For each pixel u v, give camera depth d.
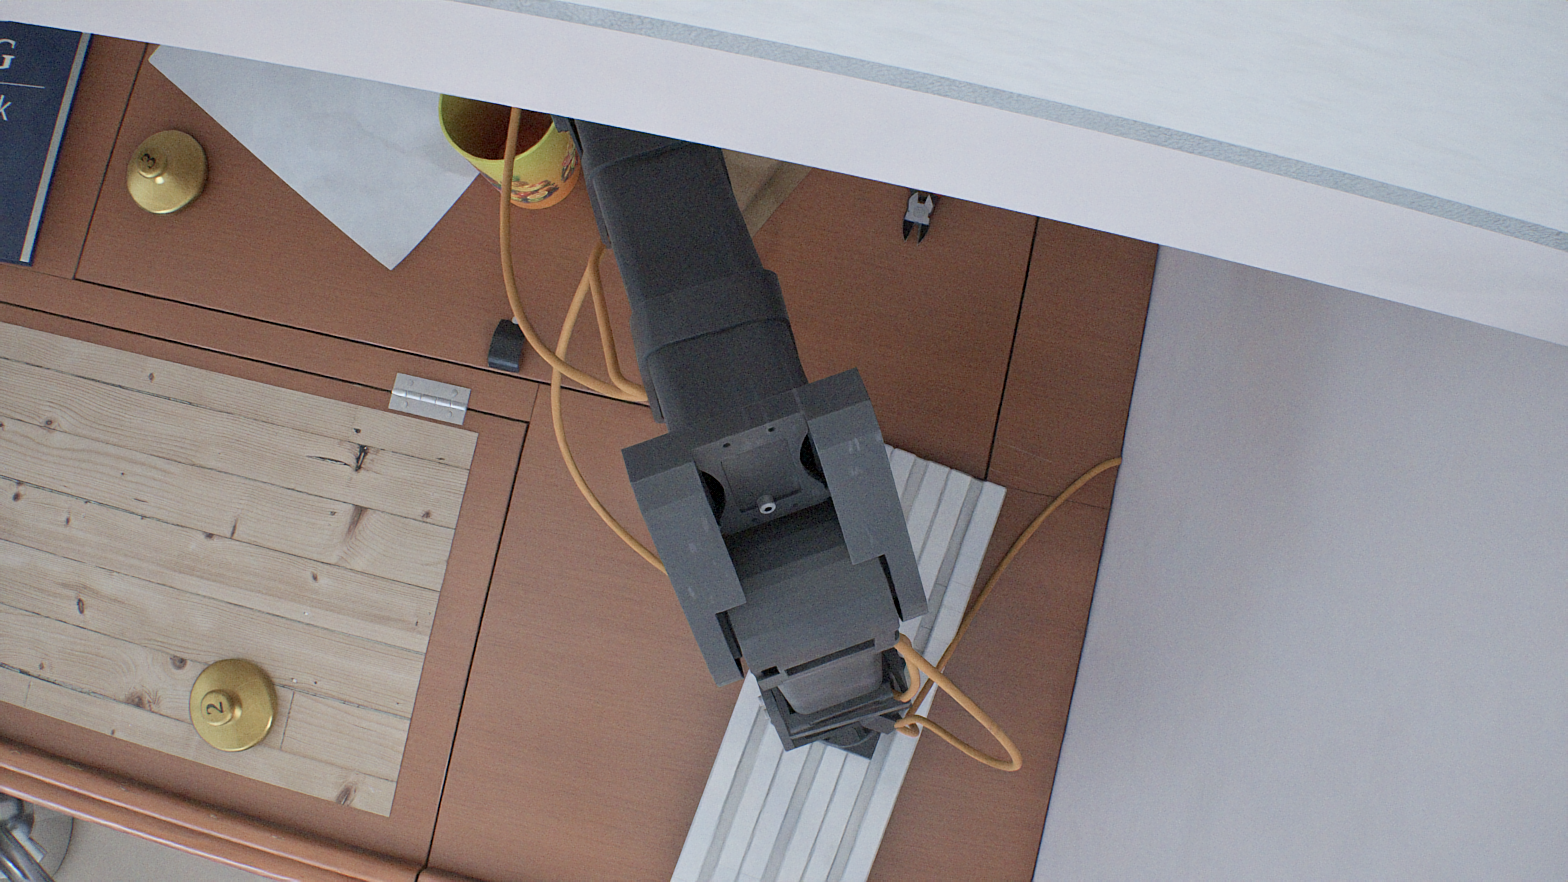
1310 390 0.562
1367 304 0.513
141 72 0.979
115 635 0.924
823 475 0.497
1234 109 0.239
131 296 0.956
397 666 0.920
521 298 0.953
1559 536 0.332
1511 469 0.367
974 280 0.951
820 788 0.869
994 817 0.905
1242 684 0.567
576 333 0.949
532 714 0.917
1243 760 0.542
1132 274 0.951
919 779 0.909
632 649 0.922
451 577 0.929
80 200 0.966
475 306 0.952
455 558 0.930
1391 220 0.271
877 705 0.756
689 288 0.489
